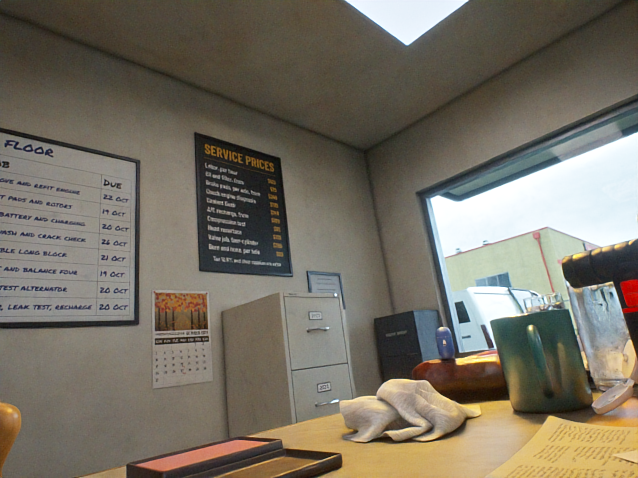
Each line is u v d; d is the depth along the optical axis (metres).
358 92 2.772
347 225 3.108
